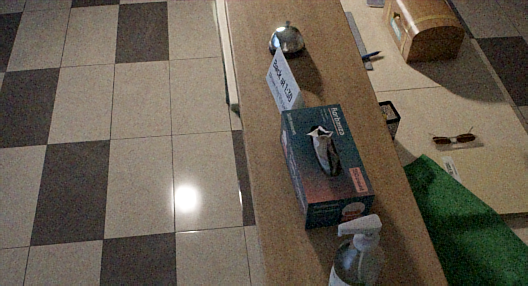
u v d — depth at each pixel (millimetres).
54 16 3157
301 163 884
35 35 3041
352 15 1875
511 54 2957
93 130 2570
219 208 2285
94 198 2314
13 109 2659
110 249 2153
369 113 1069
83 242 2173
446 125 1538
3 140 2526
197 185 2364
